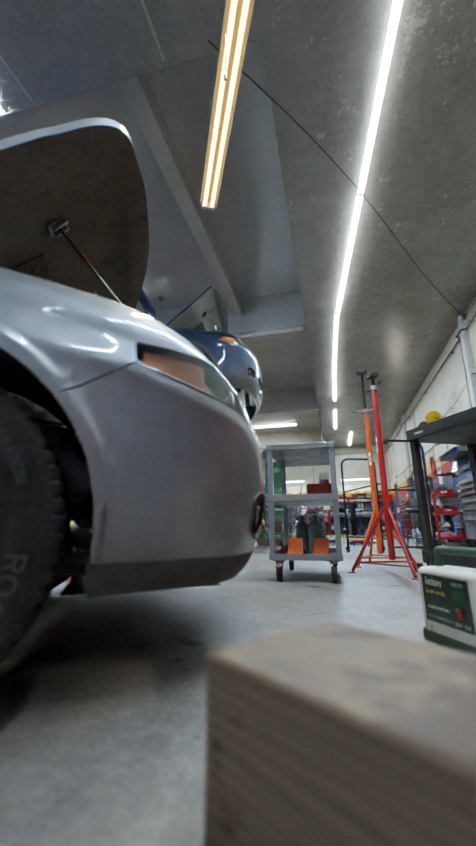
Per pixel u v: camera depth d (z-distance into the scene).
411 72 3.243
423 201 4.491
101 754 0.604
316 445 2.580
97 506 0.731
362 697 0.338
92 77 3.251
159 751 0.608
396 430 14.725
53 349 0.761
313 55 3.115
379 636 0.522
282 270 7.039
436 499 7.106
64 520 0.733
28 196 1.208
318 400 11.430
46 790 0.526
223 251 6.544
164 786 0.528
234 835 0.388
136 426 0.800
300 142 3.790
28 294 0.801
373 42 3.044
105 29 2.952
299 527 3.008
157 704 0.767
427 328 7.342
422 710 0.315
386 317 6.936
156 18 2.891
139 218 1.576
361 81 3.296
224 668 0.437
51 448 0.772
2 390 0.738
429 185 4.286
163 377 0.839
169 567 0.796
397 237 5.033
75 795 0.515
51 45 3.048
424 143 3.825
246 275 7.166
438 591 1.146
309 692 0.350
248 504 0.962
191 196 5.104
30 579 0.661
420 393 10.509
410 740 0.276
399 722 0.295
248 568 3.260
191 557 0.826
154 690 0.833
